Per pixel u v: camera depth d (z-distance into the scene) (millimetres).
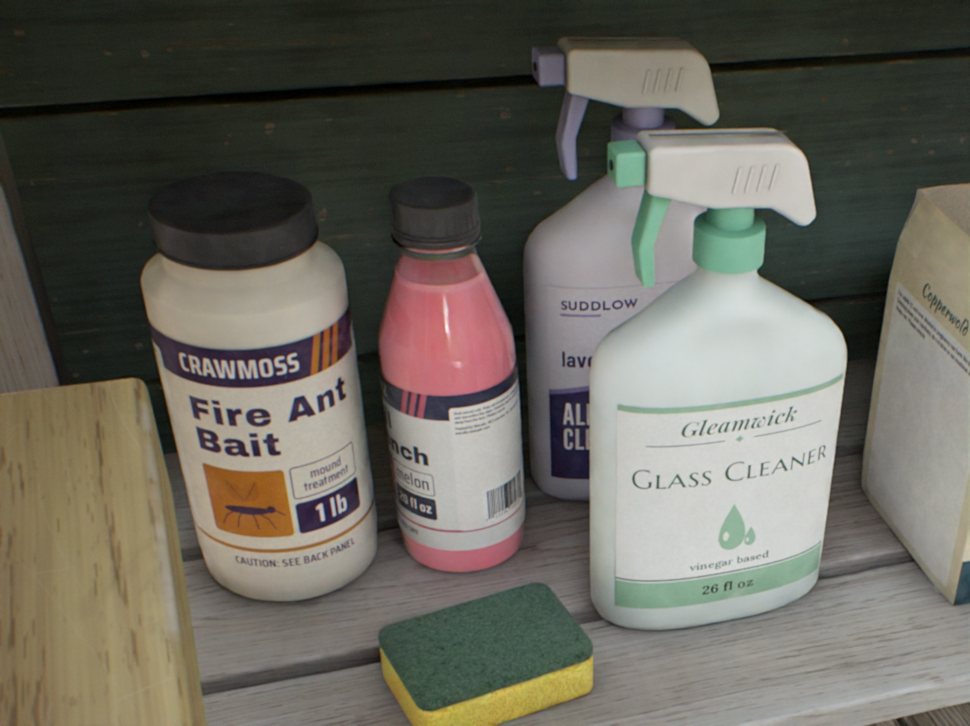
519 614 733
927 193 774
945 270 747
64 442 325
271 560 752
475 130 854
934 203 781
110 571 290
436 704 681
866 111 940
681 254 777
